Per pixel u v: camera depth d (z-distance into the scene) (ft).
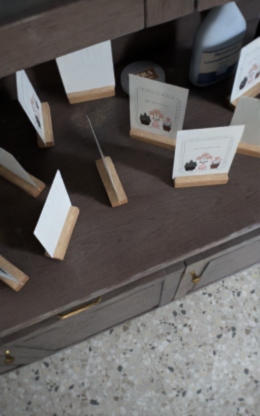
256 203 2.270
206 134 1.931
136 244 2.195
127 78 2.567
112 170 2.332
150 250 2.177
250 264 4.401
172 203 2.291
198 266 3.023
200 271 3.472
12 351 3.030
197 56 2.387
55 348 4.136
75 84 2.517
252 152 2.363
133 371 4.553
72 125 2.551
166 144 2.404
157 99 2.142
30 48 1.014
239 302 4.830
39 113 2.461
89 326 3.551
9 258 2.192
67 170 2.413
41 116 2.502
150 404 4.396
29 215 2.296
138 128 2.447
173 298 4.216
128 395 4.446
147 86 2.081
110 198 2.257
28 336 2.717
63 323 2.819
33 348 3.411
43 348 3.759
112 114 2.575
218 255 2.944
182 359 4.585
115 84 2.678
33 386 4.520
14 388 4.515
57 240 2.148
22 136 2.530
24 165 2.439
